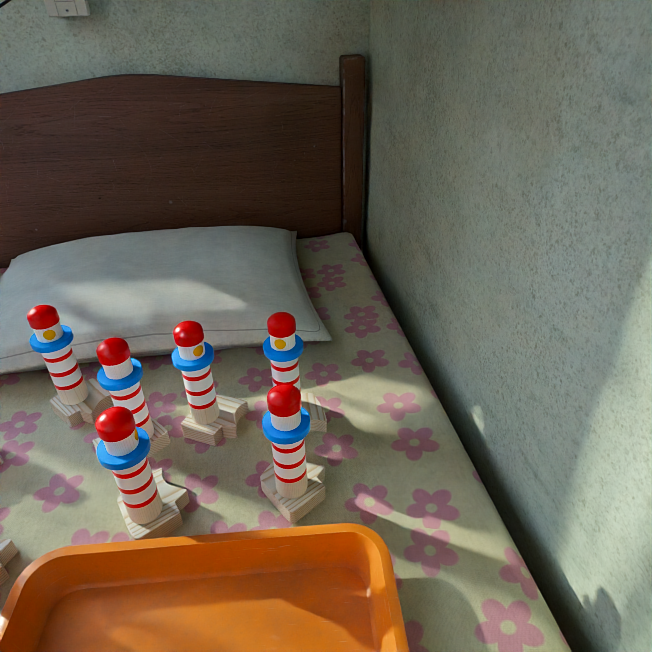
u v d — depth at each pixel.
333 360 0.916
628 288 0.461
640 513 0.482
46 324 0.720
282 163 1.229
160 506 0.640
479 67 0.678
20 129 1.092
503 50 0.616
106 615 0.566
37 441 0.777
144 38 1.078
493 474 0.786
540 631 0.540
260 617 0.560
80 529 0.655
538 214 0.585
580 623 0.604
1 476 0.726
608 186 0.471
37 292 0.903
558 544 0.629
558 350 0.578
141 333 0.865
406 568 0.604
